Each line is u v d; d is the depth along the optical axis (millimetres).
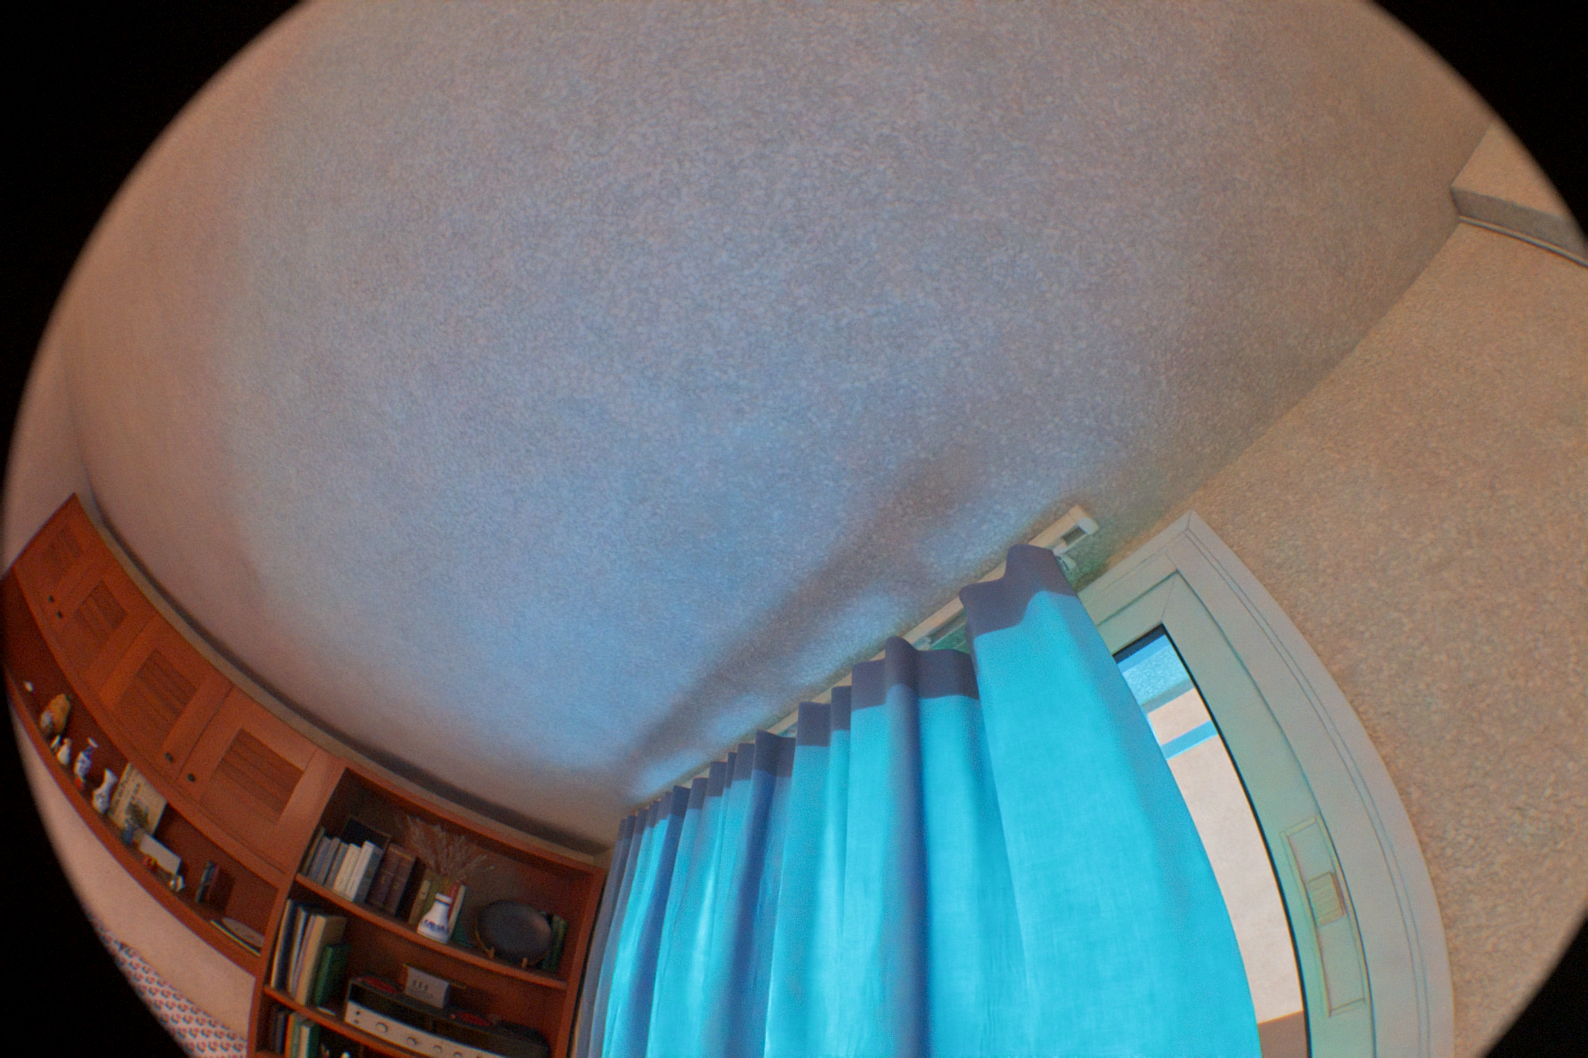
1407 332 177
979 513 387
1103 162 189
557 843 1393
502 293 260
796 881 354
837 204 230
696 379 317
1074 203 214
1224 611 282
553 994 877
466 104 140
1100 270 244
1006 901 263
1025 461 352
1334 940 104
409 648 581
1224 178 172
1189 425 314
